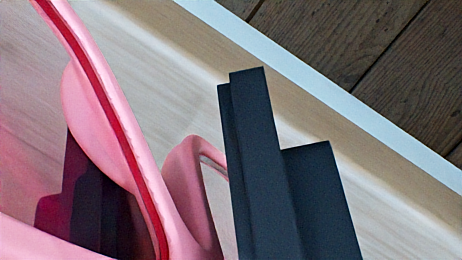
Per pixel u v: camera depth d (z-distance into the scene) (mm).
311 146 98
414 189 187
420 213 180
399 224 181
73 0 161
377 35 938
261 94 94
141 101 172
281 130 172
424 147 296
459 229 185
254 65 186
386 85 969
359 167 177
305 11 932
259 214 80
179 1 256
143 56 166
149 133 176
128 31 164
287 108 177
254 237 78
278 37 953
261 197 82
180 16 181
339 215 88
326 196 91
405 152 278
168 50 166
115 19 163
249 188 83
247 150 88
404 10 918
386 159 191
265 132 89
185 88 169
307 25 941
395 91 972
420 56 945
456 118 982
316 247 86
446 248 183
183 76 167
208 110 171
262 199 82
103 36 165
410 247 184
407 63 951
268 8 936
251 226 79
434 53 941
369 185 177
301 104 185
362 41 943
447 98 969
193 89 169
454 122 985
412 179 191
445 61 944
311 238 87
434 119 986
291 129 172
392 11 920
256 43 271
